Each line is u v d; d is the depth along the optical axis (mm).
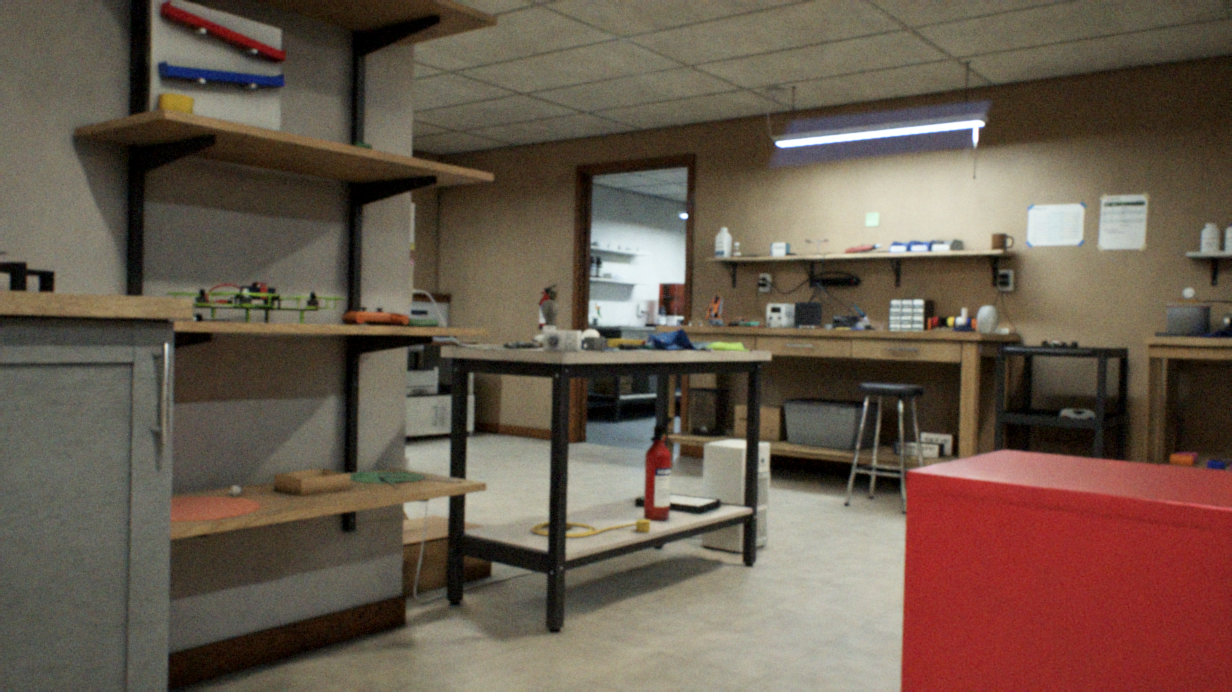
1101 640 1484
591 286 9904
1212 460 4765
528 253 7861
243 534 2486
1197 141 5062
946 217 5838
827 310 6298
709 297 6834
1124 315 5264
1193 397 5072
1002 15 4456
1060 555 1521
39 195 2088
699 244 6884
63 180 2124
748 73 5552
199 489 2390
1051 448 5485
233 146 2170
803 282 6378
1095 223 5350
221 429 2429
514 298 7953
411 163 2365
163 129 1997
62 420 1598
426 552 3247
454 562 3091
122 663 1688
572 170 7584
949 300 5827
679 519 3442
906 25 4630
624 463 6497
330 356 2671
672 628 2921
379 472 2725
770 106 5918
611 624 2944
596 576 3510
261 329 2066
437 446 7143
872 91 5889
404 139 2846
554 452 2840
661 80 5757
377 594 2824
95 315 1586
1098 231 5341
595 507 3630
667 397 3968
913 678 1670
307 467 2626
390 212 2815
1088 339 5370
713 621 3003
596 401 9421
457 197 8353
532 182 7835
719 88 5909
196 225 2361
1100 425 4768
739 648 2753
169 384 1727
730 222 6732
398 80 2822
